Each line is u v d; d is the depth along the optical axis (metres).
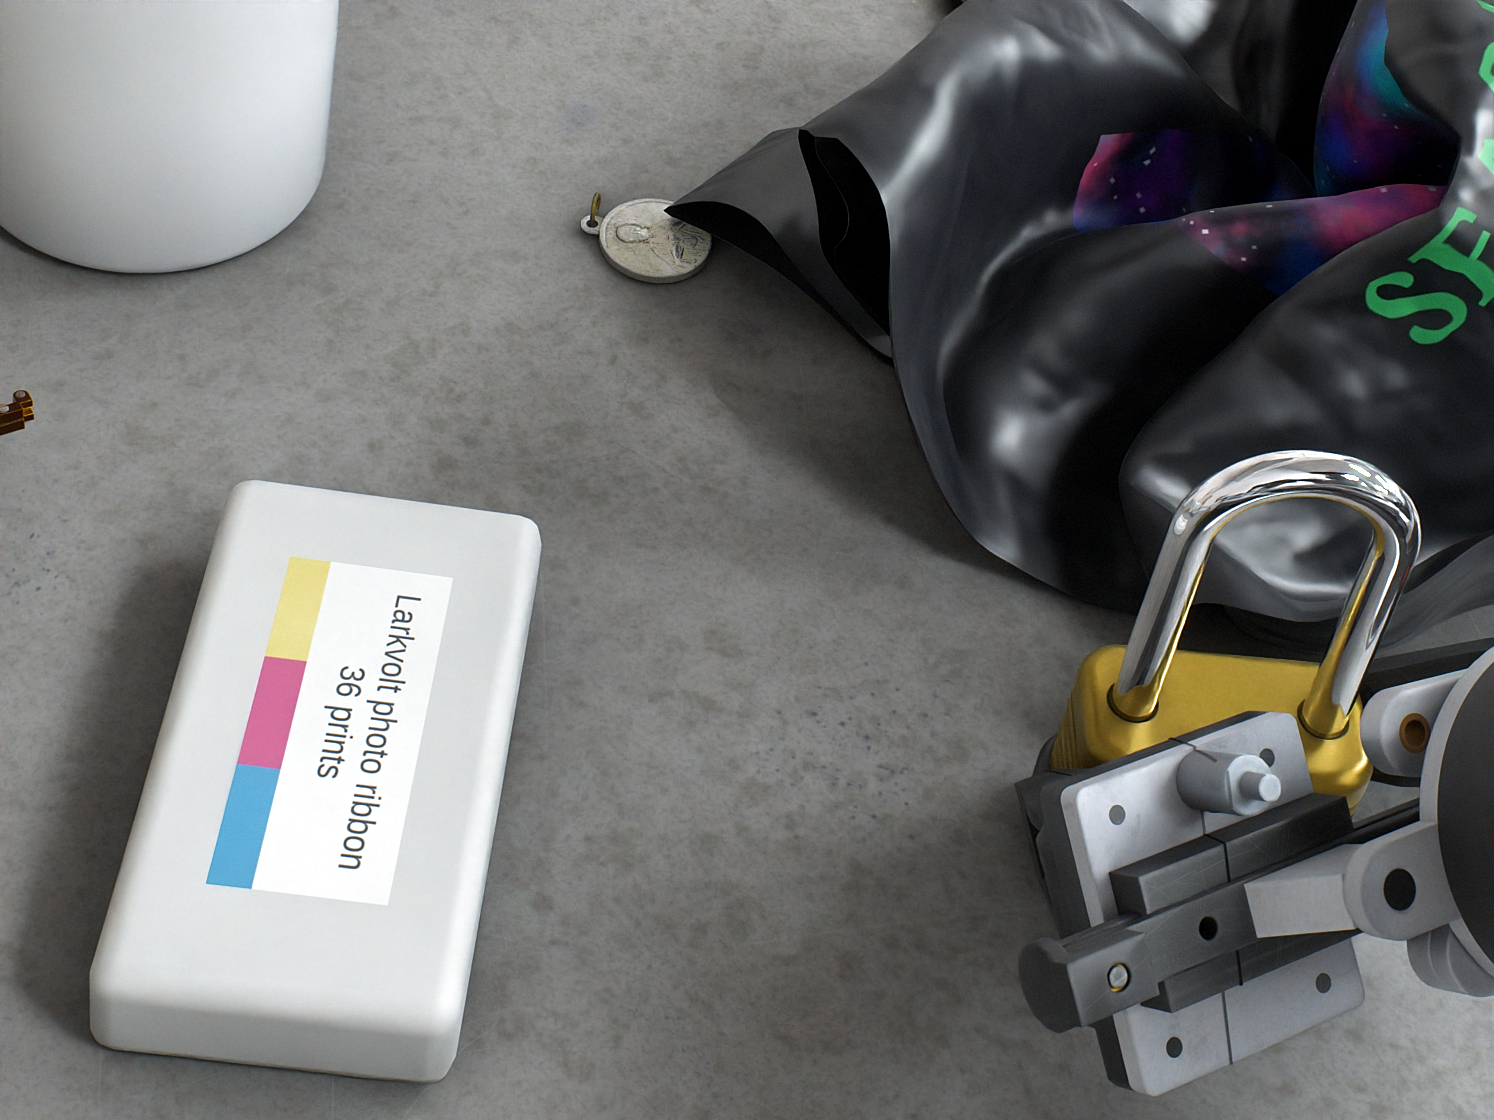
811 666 0.576
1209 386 0.588
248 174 0.615
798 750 0.561
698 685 0.569
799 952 0.529
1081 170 0.641
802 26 0.721
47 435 0.591
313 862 0.502
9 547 0.569
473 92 0.685
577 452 0.608
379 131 0.670
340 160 0.661
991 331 0.616
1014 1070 0.519
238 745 0.517
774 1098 0.508
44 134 0.598
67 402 0.598
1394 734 0.455
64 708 0.544
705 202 0.663
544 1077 0.504
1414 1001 0.542
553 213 0.659
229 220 0.621
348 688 0.529
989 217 0.624
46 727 0.541
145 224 0.613
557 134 0.678
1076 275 0.606
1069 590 0.597
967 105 0.596
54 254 0.621
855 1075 0.513
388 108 0.676
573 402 0.618
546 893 0.530
